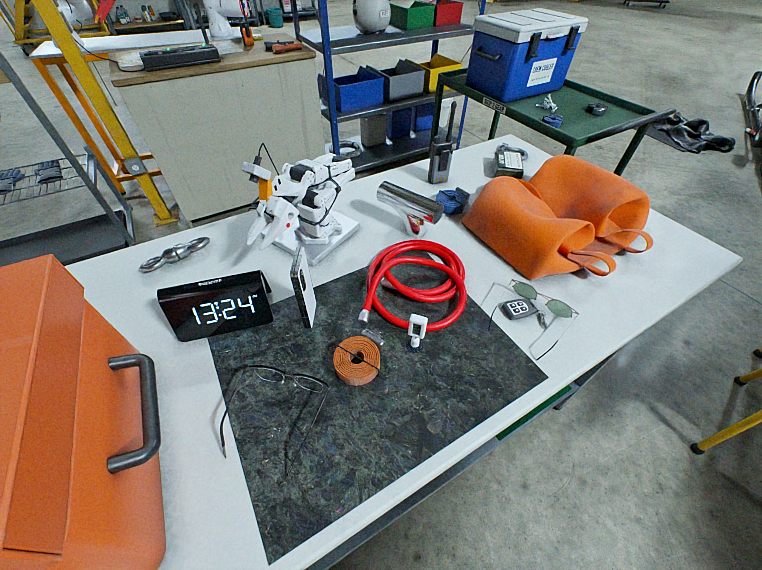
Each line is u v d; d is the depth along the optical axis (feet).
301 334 2.094
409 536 3.829
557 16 5.407
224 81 5.974
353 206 3.016
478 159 3.609
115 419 1.356
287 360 1.972
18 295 1.216
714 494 4.128
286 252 2.602
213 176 6.928
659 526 3.908
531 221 2.379
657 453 4.438
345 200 3.078
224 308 2.002
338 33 7.334
